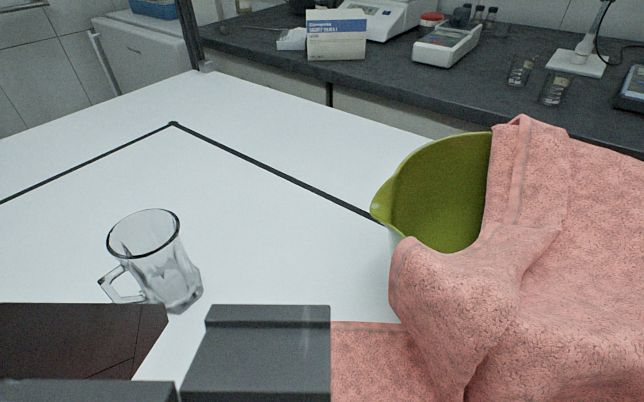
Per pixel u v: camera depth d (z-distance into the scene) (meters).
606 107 0.624
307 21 0.766
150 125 0.689
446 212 0.408
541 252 0.264
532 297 0.235
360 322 0.356
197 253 0.435
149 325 0.144
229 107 0.746
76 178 0.557
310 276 0.406
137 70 1.297
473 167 0.384
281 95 0.790
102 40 1.336
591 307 0.215
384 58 0.833
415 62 0.807
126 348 0.127
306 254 0.431
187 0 0.809
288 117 0.709
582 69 0.741
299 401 0.055
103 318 0.114
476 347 0.197
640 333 0.185
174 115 0.721
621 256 0.268
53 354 0.094
